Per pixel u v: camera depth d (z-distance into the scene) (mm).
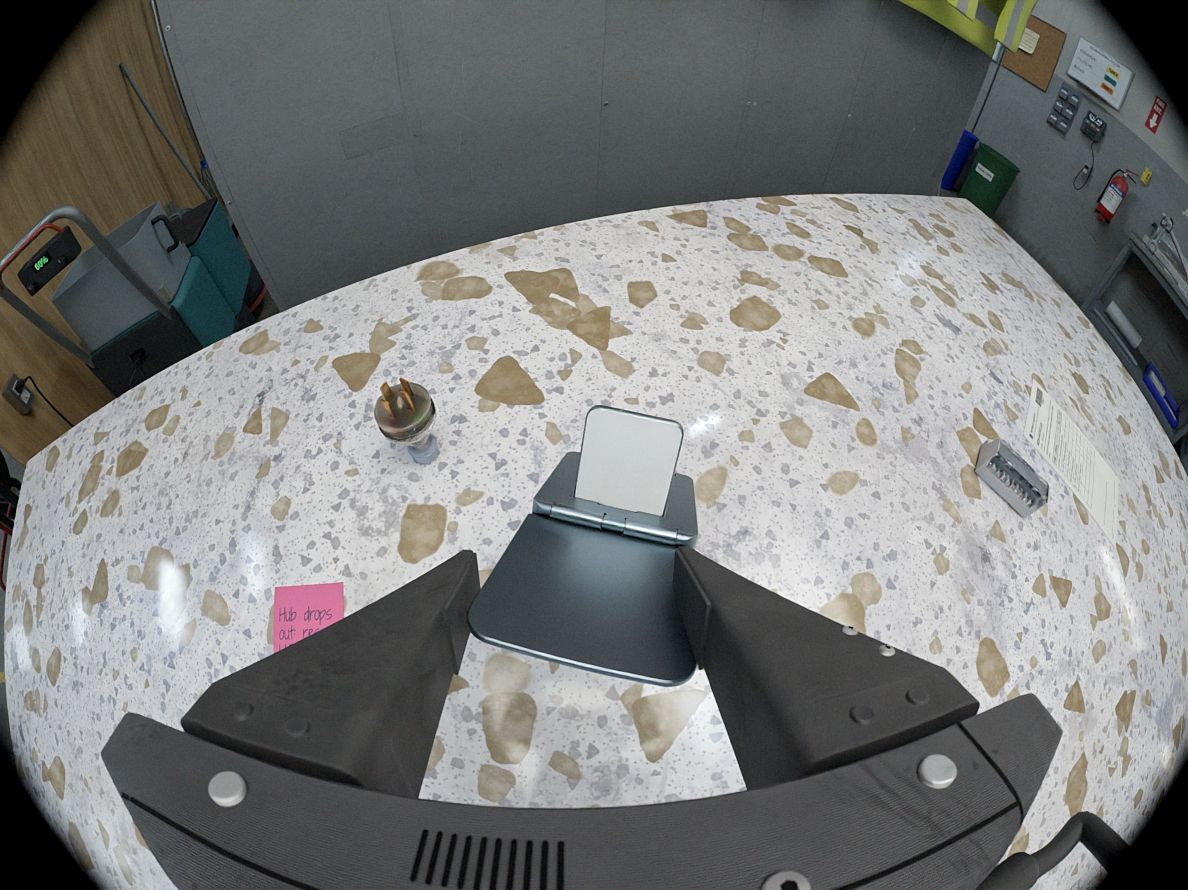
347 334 393
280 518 292
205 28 237
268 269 577
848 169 896
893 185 994
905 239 559
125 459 304
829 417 362
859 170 909
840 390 379
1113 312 1602
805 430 353
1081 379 437
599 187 739
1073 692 213
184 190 1535
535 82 532
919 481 331
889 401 376
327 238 594
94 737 157
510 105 550
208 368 370
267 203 493
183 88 282
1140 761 138
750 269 466
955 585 280
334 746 51
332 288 670
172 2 174
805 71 632
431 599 103
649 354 388
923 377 397
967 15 399
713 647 100
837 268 486
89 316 633
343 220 584
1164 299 1230
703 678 252
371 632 85
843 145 824
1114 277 1593
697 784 216
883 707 58
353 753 52
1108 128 1109
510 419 347
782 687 69
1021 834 153
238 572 265
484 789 210
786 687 69
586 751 227
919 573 287
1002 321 478
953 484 330
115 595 232
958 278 520
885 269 500
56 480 278
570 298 423
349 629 85
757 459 337
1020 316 496
